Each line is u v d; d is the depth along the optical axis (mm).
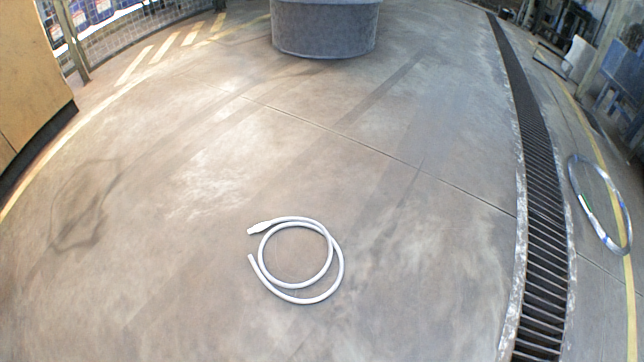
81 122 606
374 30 847
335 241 389
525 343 264
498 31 1690
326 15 697
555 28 2276
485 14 2339
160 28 1083
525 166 542
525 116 710
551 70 1218
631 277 274
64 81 508
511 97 778
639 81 515
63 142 539
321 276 352
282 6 714
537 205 450
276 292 331
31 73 356
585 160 566
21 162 433
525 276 344
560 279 331
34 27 287
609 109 944
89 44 1402
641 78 492
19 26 228
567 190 481
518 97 806
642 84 503
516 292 325
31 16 254
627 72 565
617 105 843
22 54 288
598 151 635
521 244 386
